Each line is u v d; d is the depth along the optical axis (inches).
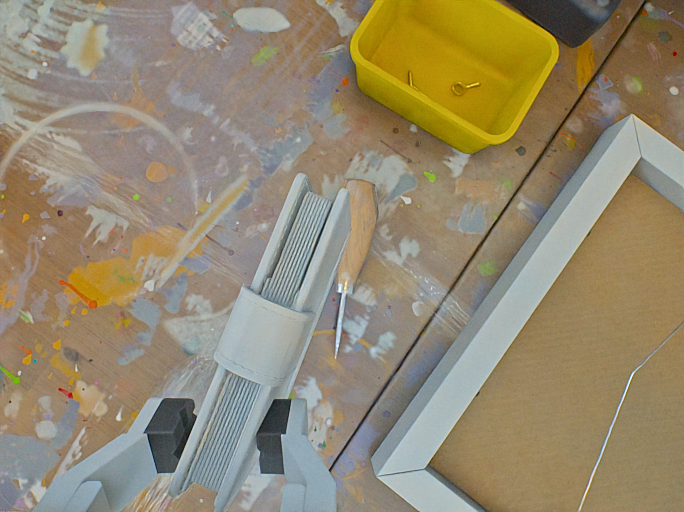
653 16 12.64
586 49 12.45
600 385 11.01
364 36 10.40
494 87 12.12
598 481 10.74
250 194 11.65
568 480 10.72
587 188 10.84
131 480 4.84
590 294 11.26
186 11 12.17
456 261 11.63
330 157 11.84
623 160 10.95
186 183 11.62
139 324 11.17
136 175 11.60
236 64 12.04
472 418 10.81
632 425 10.92
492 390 10.90
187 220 11.51
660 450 10.88
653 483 10.78
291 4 12.30
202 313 11.25
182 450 5.20
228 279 11.37
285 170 11.75
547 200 11.91
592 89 12.32
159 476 10.78
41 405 10.87
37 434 10.79
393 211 11.73
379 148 11.91
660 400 11.02
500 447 10.75
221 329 11.23
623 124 11.14
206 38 12.10
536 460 10.75
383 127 11.98
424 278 11.55
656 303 11.29
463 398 10.16
